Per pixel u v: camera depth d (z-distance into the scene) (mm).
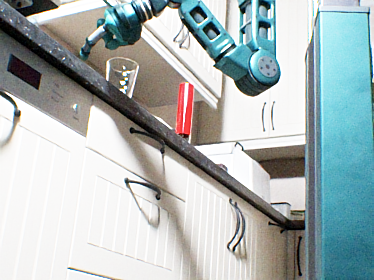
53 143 1157
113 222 1318
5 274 1002
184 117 1840
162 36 2122
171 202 1583
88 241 1226
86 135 1257
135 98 2634
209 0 2571
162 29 2127
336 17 1212
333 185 1081
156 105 2713
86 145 1256
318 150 1131
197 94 2562
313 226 1149
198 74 2384
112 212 1319
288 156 3263
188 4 1256
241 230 2038
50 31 2125
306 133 1336
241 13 1394
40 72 1139
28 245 1061
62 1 1938
